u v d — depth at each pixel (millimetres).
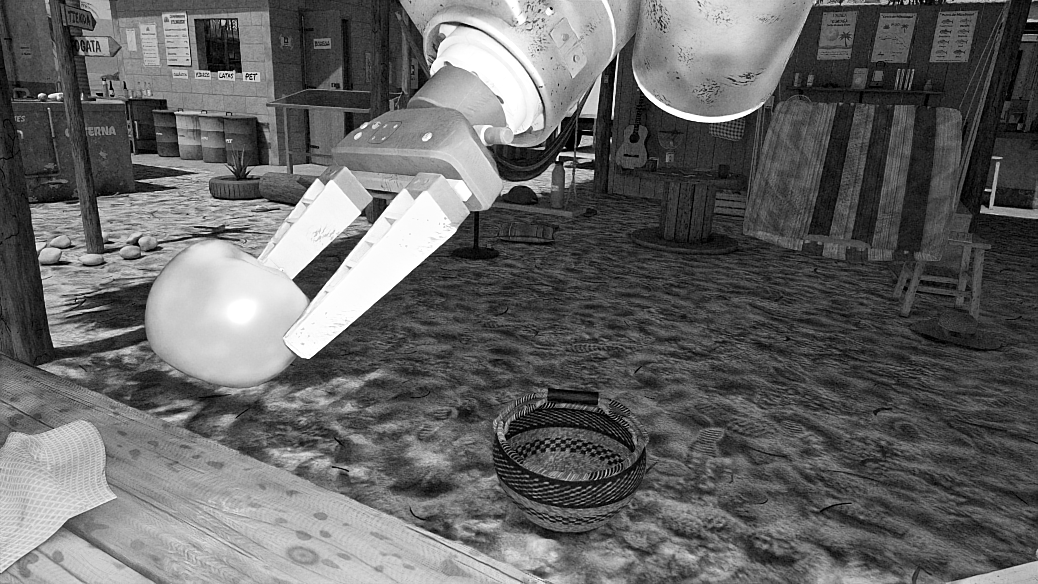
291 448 2042
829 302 3821
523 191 3655
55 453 638
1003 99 5573
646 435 1688
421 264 4246
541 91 365
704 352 2974
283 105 7074
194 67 9232
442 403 2386
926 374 2835
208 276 288
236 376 295
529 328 3178
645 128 6955
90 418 709
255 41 8552
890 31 5859
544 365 2748
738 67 382
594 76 406
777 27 360
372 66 3935
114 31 9893
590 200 7146
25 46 6526
